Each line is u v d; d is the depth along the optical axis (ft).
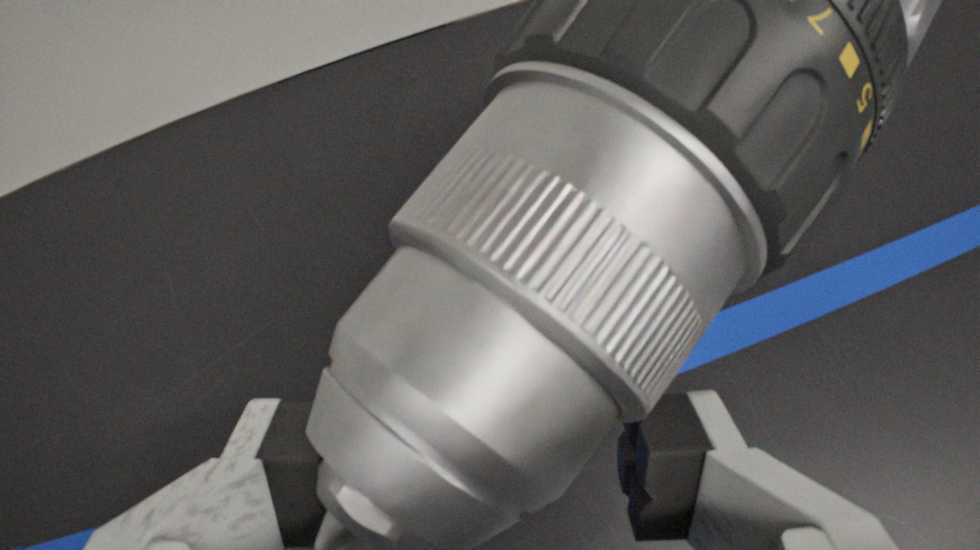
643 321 0.241
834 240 1.136
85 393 1.144
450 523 0.245
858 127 0.265
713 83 0.236
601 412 0.257
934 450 0.972
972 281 1.079
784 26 0.237
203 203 1.285
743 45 0.238
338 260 1.206
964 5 1.342
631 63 0.238
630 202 0.238
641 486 0.312
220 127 1.359
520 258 0.233
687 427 0.303
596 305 0.233
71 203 1.321
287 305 1.179
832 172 0.274
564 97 0.256
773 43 0.236
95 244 1.272
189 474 0.272
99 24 1.091
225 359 1.147
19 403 1.146
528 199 0.241
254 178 1.296
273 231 1.243
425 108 1.326
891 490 0.957
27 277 1.258
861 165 1.192
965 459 0.960
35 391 1.154
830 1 0.243
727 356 1.072
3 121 1.180
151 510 0.247
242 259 1.225
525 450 0.238
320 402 0.264
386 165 1.279
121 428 1.111
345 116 1.337
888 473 0.968
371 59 1.393
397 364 0.238
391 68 1.377
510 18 1.406
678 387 1.060
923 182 1.167
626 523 0.983
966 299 1.067
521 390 0.236
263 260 1.220
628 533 0.977
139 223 1.281
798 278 1.114
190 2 1.132
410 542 0.265
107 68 1.184
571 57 0.254
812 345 1.065
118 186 1.325
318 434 0.258
